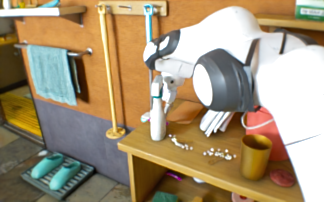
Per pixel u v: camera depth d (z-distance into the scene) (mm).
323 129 247
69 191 1591
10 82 3317
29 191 1622
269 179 661
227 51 361
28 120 2545
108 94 1418
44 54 1404
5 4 1394
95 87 1452
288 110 277
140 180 969
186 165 720
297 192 612
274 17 739
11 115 2653
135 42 1177
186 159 745
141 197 1006
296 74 272
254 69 328
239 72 324
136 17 1121
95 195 1598
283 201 591
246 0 863
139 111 1343
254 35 410
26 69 1765
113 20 1195
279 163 721
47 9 1150
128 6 1097
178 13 1011
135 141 838
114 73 1329
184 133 879
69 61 1381
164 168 1154
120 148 836
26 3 1489
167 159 746
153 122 811
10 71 3286
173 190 1076
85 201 1551
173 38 562
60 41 1454
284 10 814
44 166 1719
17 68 3369
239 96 334
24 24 1578
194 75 386
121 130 1429
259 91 328
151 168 1033
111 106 1327
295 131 271
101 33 1266
